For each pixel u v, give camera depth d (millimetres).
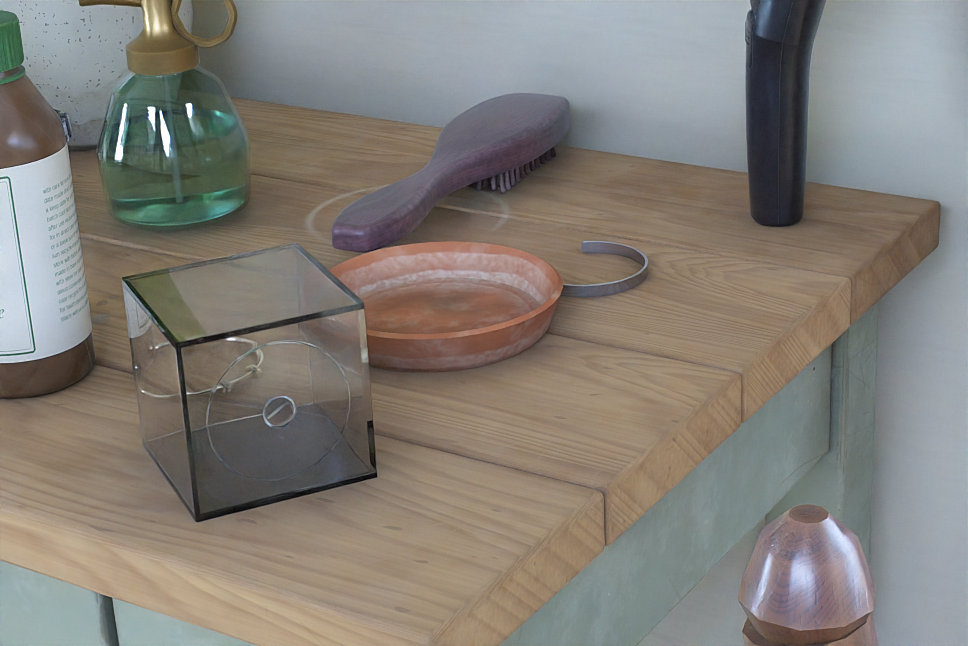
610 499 764
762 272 961
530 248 1007
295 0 1267
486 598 692
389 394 850
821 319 924
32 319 846
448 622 675
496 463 787
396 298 938
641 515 791
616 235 1021
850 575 374
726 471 943
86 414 844
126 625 807
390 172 1133
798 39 972
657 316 916
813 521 375
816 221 1025
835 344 1035
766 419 975
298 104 1297
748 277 956
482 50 1201
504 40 1189
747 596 381
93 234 1058
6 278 836
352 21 1248
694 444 823
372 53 1248
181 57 1031
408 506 753
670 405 826
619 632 871
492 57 1198
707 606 1261
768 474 990
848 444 1061
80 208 1099
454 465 783
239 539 735
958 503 1132
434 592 693
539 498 754
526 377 860
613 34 1145
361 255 949
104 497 772
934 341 1103
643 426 809
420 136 1195
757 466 975
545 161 1139
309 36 1271
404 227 984
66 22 1141
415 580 701
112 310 955
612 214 1049
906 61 1051
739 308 920
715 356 870
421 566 710
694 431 821
